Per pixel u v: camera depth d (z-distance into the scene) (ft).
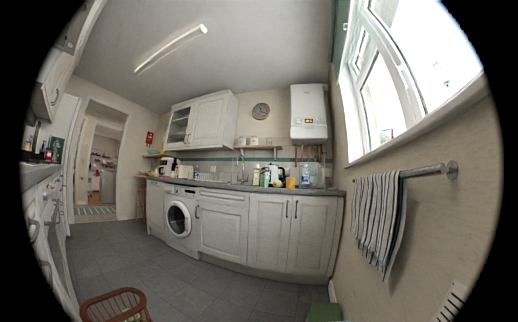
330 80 4.589
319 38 3.128
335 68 3.345
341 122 3.788
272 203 3.874
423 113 0.964
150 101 6.746
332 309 1.712
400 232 0.834
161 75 4.739
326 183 4.321
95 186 9.623
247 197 4.065
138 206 7.251
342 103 3.463
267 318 2.119
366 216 1.472
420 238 0.644
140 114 7.104
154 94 6.115
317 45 3.438
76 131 2.934
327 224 3.370
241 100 6.755
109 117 7.305
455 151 0.355
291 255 3.522
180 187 4.904
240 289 3.184
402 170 0.908
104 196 7.479
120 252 3.063
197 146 5.900
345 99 3.359
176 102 7.355
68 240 1.511
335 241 3.241
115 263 2.383
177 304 2.052
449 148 0.416
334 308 1.726
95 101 3.760
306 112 4.816
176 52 3.648
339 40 2.332
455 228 0.283
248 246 3.890
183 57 3.988
